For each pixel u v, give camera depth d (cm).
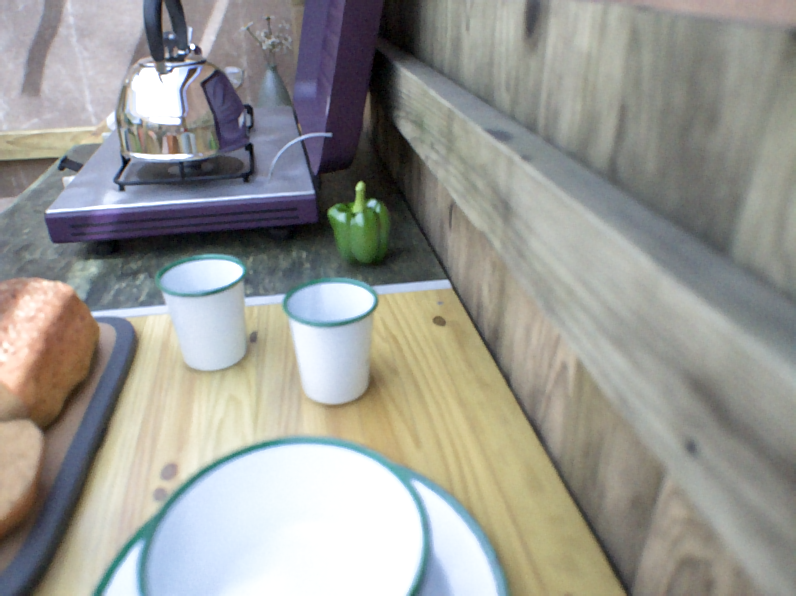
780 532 20.9
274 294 75.6
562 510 45.9
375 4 75.9
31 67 162.3
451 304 73.7
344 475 42.0
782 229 24.9
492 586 38.1
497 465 50.1
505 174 44.4
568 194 35.3
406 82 75.8
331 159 83.6
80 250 87.2
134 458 50.9
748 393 21.9
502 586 37.8
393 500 39.5
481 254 65.6
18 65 161.5
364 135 144.4
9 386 47.0
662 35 31.4
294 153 101.9
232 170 93.7
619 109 36.0
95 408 54.0
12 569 39.5
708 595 31.9
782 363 20.4
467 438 53.0
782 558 20.9
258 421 55.0
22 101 165.7
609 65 37.0
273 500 42.3
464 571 39.5
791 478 20.2
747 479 22.3
